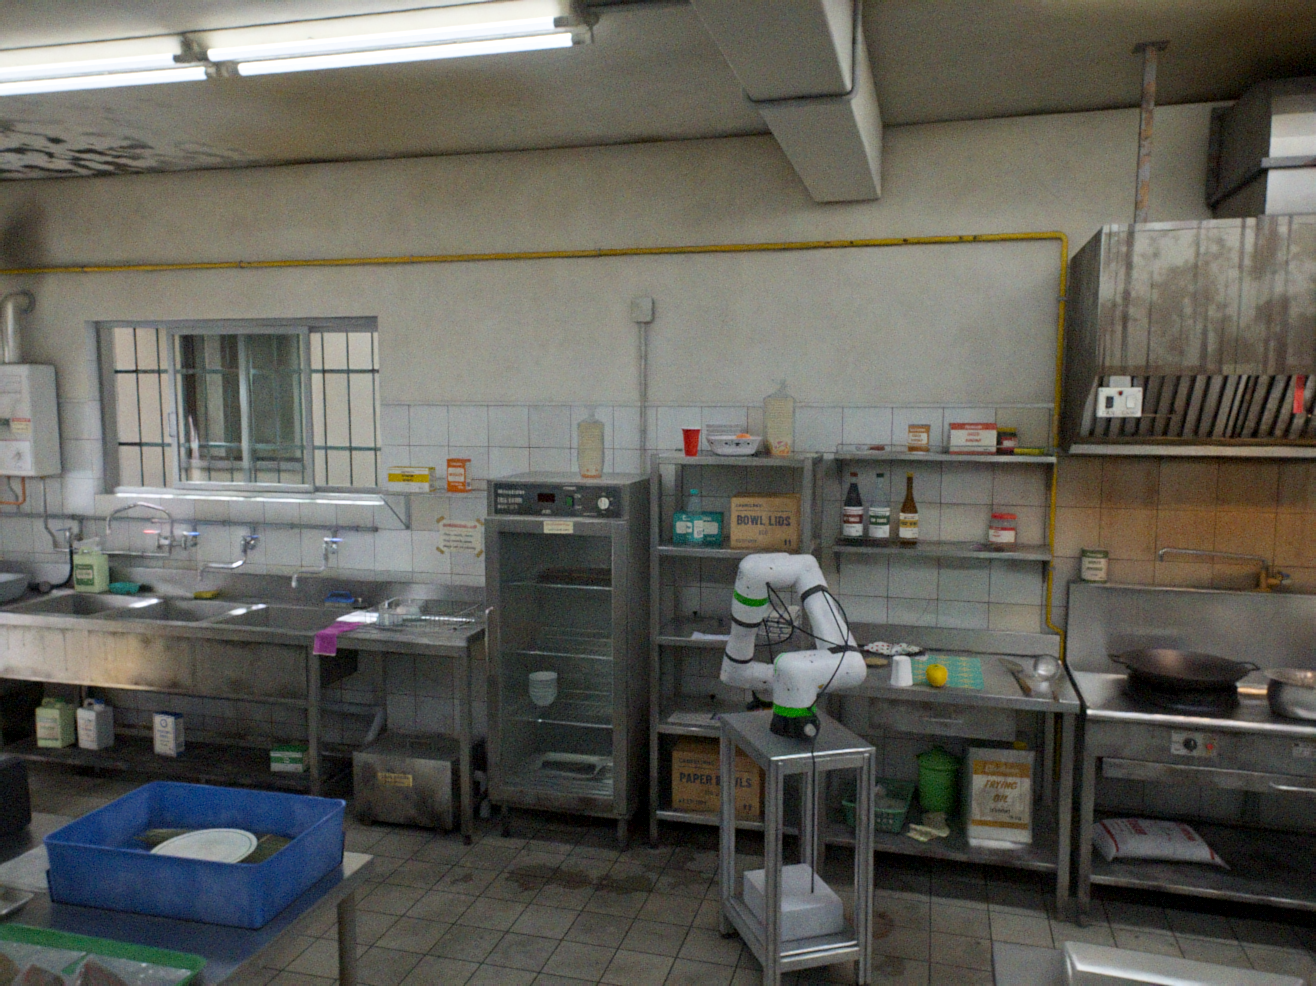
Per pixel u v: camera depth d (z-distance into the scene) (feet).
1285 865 11.863
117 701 17.530
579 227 14.521
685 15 9.428
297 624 15.695
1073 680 12.415
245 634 14.193
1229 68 11.037
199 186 16.099
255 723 16.831
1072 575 13.226
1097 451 12.535
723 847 11.203
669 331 14.322
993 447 12.848
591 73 11.118
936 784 13.121
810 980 10.549
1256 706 11.470
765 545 12.998
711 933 11.449
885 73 11.118
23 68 10.562
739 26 7.147
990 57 10.612
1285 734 10.782
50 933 6.254
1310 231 9.906
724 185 13.917
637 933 11.445
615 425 14.672
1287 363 10.066
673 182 14.099
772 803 9.873
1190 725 11.009
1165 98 12.118
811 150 10.737
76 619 14.933
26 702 17.335
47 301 17.083
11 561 17.581
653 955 11.002
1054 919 11.807
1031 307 13.037
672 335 14.317
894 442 13.654
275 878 6.490
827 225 13.606
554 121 13.061
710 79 11.319
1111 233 10.361
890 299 13.485
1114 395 10.496
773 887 9.967
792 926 10.366
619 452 14.696
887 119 12.957
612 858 13.277
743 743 10.535
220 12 9.441
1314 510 12.428
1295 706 10.930
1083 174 12.729
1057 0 8.464
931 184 13.210
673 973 10.665
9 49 10.516
